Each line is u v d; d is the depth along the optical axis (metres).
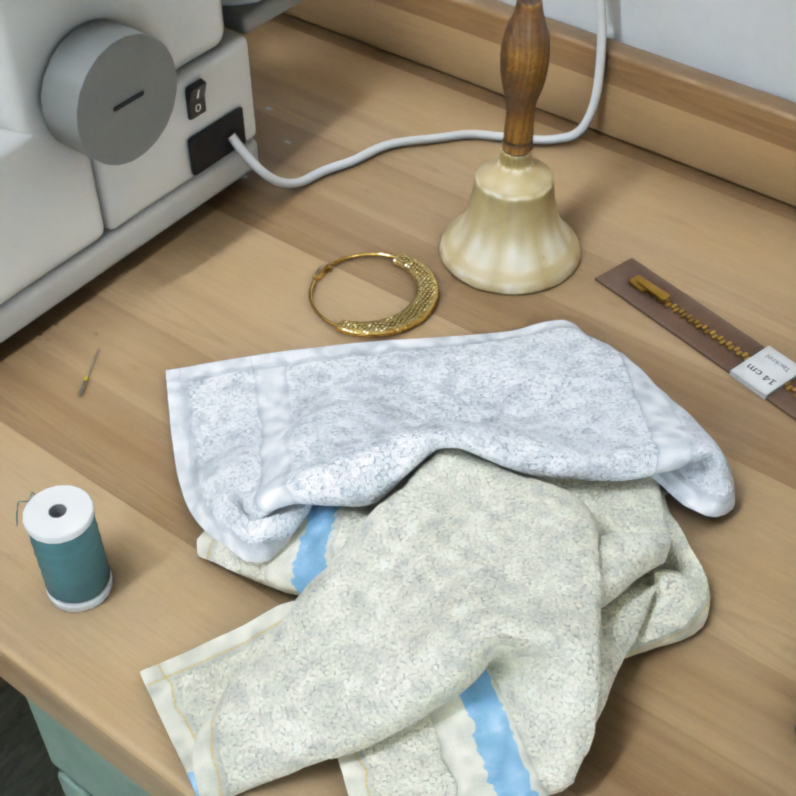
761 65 0.759
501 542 0.524
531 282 0.713
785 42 0.740
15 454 0.630
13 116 0.617
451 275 0.728
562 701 0.480
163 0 0.662
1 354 0.683
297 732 0.491
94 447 0.633
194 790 0.497
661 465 0.574
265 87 0.878
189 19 0.684
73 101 0.606
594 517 0.544
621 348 0.683
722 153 0.781
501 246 0.709
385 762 0.496
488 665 0.513
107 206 0.697
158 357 0.681
